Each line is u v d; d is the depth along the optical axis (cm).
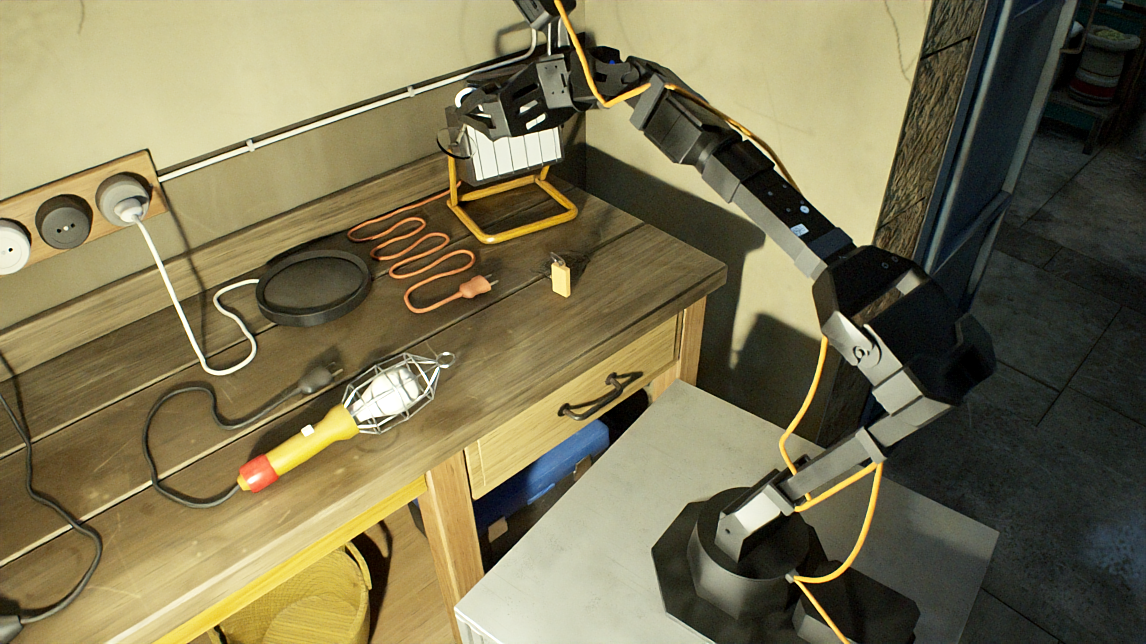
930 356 50.5
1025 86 154.8
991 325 240.0
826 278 53.3
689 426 103.3
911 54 101.1
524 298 113.6
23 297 99.7
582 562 86.6
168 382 100.3
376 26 118.3
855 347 51.6
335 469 87.7
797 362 145.4
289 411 96.2
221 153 110.7
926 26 97.9
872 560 85.5
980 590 164.5
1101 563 167.5
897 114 106.8
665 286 115.3
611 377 115.2
